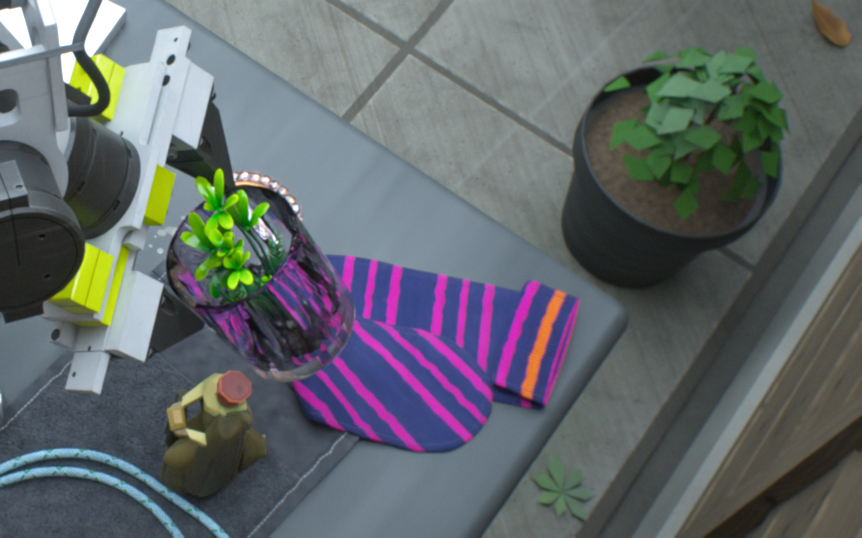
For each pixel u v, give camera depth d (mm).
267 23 1800
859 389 1052
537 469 1554
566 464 1558
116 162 760
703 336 1631
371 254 1030
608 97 1589
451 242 1037
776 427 1260
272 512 939
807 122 1764
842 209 1723
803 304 1493
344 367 977
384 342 994
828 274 1500
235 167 1058
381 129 1737
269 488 946
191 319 830
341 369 976
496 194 1703
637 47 1803
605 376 1605
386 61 1782
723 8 1835
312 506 947
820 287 1493
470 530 945
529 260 1033
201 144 821
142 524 933
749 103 1416
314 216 1042
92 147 749
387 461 962
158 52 831
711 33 1817
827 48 1814
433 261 1030
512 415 980
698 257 1675
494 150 1729
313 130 1074
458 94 1763
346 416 964
